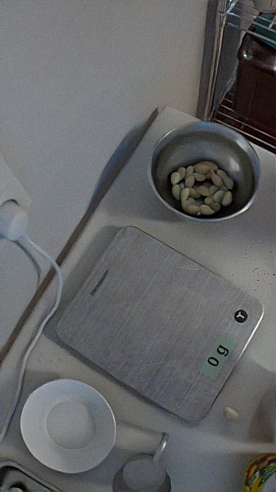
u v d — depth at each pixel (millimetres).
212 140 570
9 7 239
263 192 580
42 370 508
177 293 515
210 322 501
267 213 568
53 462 443
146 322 505
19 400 495
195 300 511
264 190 581
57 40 318
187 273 524
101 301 517
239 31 944
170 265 529
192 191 568
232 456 457
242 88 838
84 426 475
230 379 493
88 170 528
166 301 513
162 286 520
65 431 473
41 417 478
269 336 509
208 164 581
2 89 289
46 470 460
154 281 522
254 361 499
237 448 461
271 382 488
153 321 505
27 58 295
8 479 453
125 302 515
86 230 573
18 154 358
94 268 532
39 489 448
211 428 473
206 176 578
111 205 584
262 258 546
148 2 426
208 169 567
